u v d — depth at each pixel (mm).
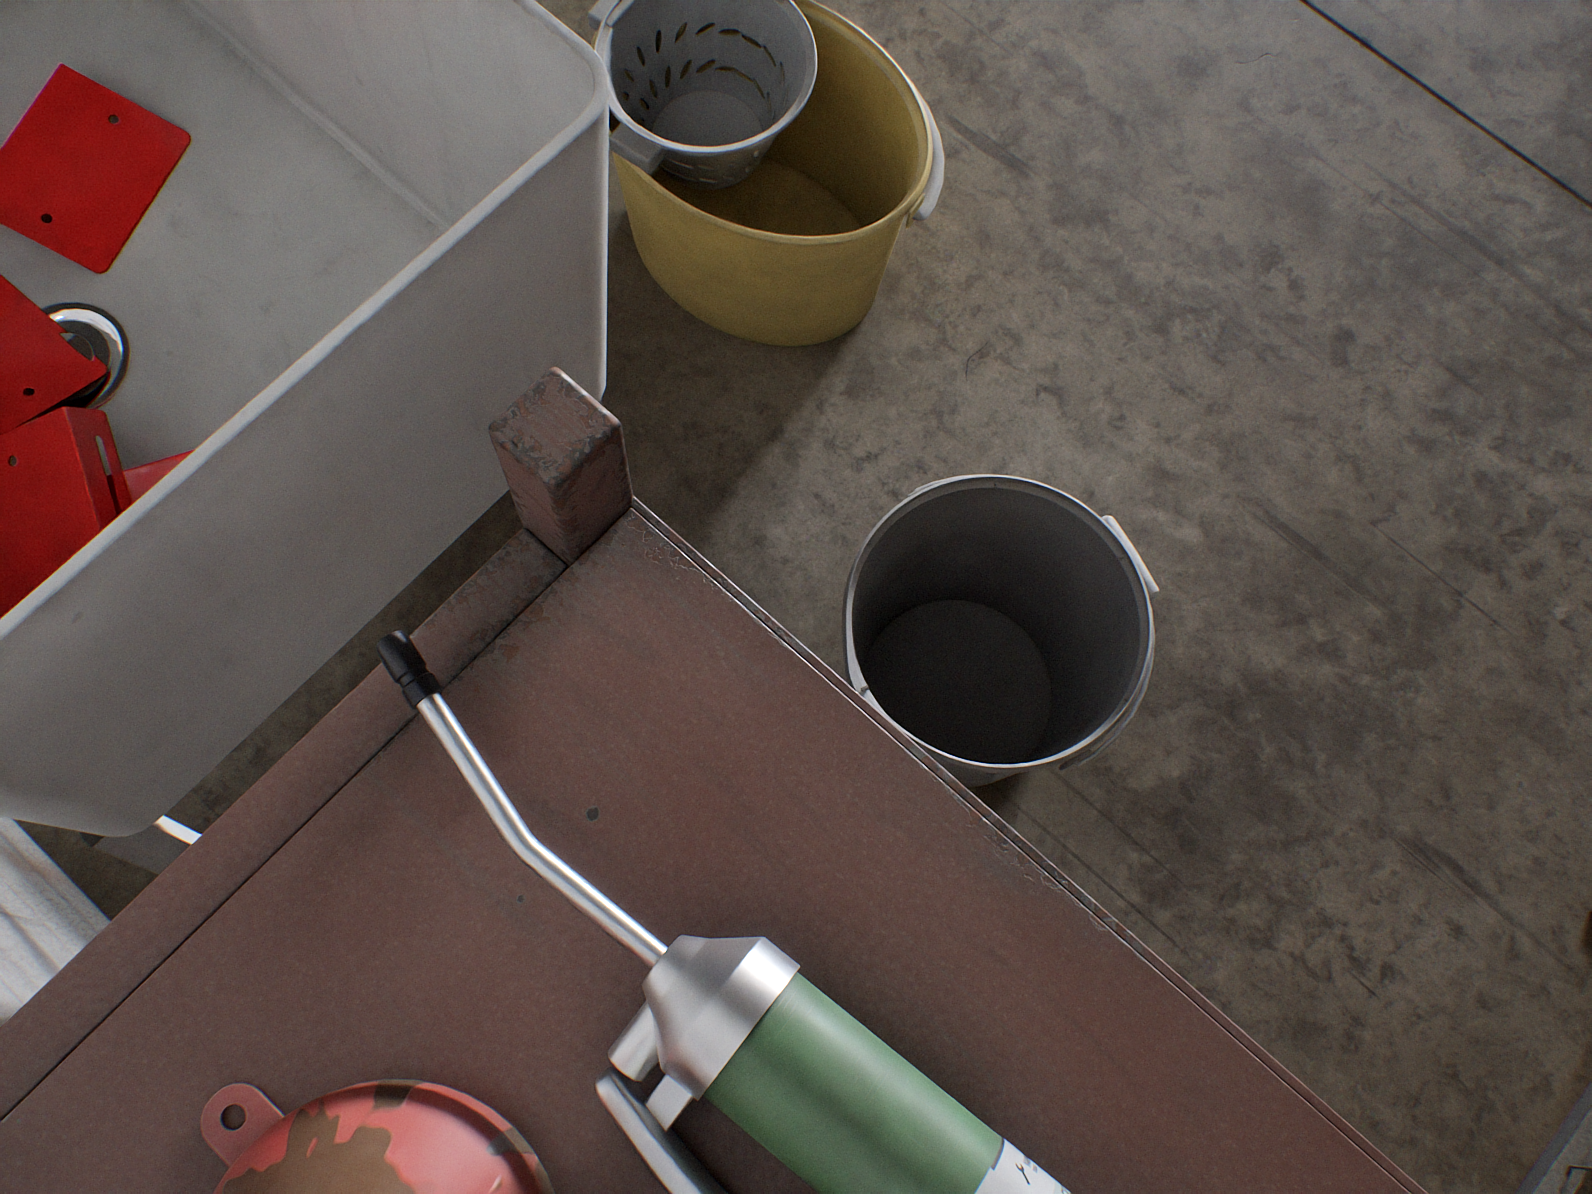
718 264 1543
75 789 832
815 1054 542
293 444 746
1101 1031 605
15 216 1047
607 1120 587
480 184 987
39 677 710
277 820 638
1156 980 612
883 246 1532
